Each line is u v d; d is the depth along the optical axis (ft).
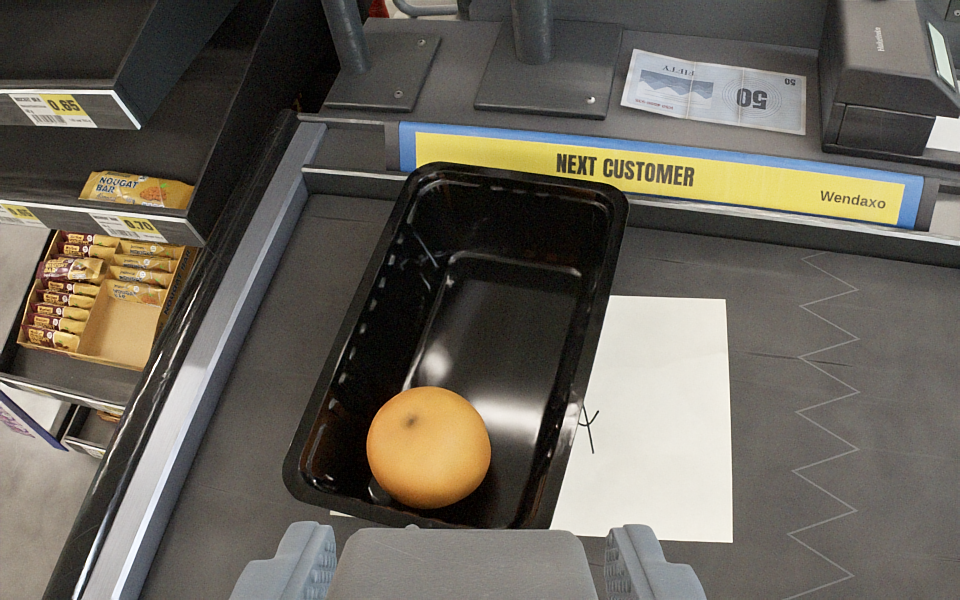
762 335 1.723
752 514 1.505
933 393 1.584
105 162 2.590
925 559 1.396
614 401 1.683
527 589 0.300
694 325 1.759
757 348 1.707
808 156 1.992
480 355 1.785
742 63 2.216
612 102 2.184
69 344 4.063
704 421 1.629
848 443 1.555
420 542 0.344
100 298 4.169
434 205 1.860
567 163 1.931
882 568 1.402
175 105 2.643
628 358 1.736
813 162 1.773
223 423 1.774
